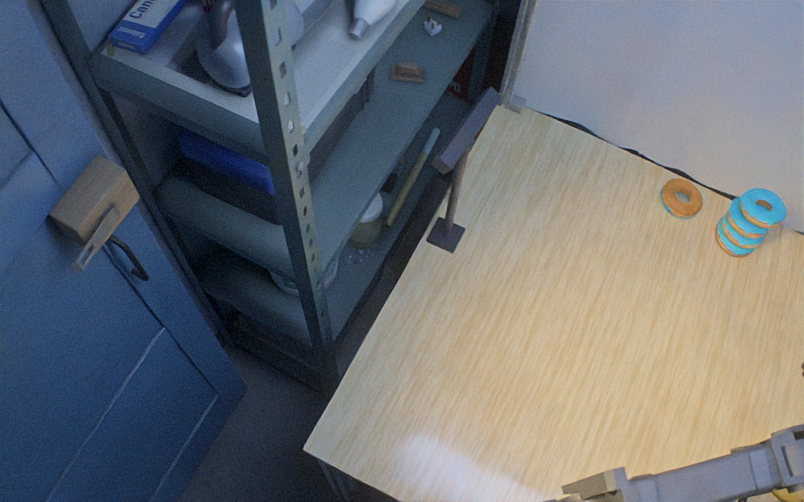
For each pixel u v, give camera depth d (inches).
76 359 40.04
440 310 48.30
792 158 47.25
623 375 46.16
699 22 42.05
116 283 41.03
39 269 33.05
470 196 53.02
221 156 42.74
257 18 23.79
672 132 51.57
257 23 24.05
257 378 76.99
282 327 60.67
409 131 52.59
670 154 53.69
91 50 36.92
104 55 36.29
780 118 44.77
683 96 48.08
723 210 53.22
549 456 43.32
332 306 61.82
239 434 73.69
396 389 45.40
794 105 43.20
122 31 36.07
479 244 50.98
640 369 46.39
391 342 47.04
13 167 28.16
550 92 54.91
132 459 54.45
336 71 35.80
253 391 76.22
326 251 47.32
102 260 38.45
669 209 52.19
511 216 52.25
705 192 54.03
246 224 48.19
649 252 51.06
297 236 39.25
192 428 65.28
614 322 48.13
